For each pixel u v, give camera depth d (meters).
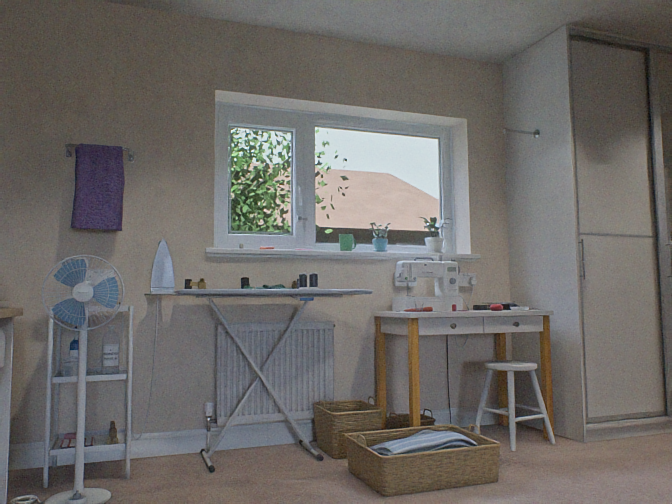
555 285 3.535
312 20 3.438
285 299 3.412
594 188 3.539
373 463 2.488
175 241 3.225
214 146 3.345
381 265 3.644
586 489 2.480
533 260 3.732
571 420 3.384
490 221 3.952
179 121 3.288
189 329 3.210
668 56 3.799
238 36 3.450
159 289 2.969
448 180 4.121
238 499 2.392
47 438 2.583
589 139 3.558
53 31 3.100
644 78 3.761
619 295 3.535
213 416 3.215
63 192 3.049
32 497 2.414
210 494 2.458
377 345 3.512
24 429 2.896
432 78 3.890
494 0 3.227
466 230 3.929
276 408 3.240
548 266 3.597
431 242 3.826
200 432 3.171
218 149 3.570
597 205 3.535
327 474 2.728
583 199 3.502
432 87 3.884
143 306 3.138
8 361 2.132
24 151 3.002
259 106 3.656
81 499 2.302
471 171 3.933
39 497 2.438
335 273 3.534
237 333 3.207
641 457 2.973
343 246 3.600
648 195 3.686
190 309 3.221
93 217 2.936
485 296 3.887
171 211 3.231
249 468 2.837
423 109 3.845
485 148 3.989
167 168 3.243
